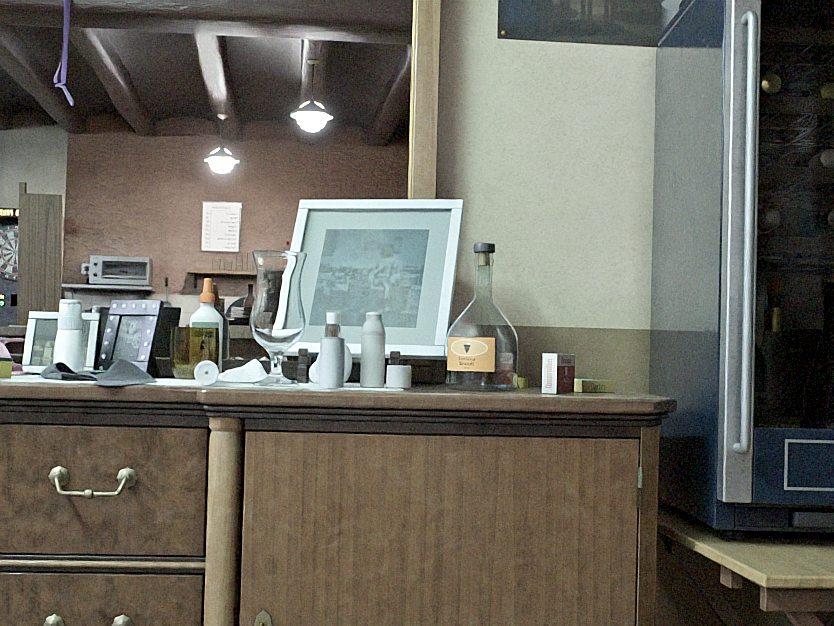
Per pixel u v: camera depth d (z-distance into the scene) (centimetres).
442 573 156.9
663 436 197.1
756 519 162.3
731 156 159.9
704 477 168.5
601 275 213.7
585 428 159.9
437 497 157.2
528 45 213.8
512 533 158.1
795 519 162.0
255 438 155.9
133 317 188.0
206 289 193.0
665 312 198.4
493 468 158.1
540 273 212.6
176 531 158.0
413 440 157.2
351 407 154.7
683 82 189.6
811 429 158.7
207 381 161.1
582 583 159.1
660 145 206.6
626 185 214.7
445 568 157.0
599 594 159.4
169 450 158.3
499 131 212.8
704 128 174.6
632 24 215.7
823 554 155.4
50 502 156.6
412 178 204.7
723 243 161.8
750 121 156.0
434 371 210.1
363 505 156.3
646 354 214.0
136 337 186.5
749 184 155.7
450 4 212.7
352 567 156.0
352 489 156.3
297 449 156.1
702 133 175.8
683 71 189.8
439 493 157.2
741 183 159.7
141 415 158.1
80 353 182.2
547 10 214.3
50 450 156.8
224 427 155.6
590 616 159.2
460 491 157.5
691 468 176.5
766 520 162.3
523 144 213.1
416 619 156.4
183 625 157.7
